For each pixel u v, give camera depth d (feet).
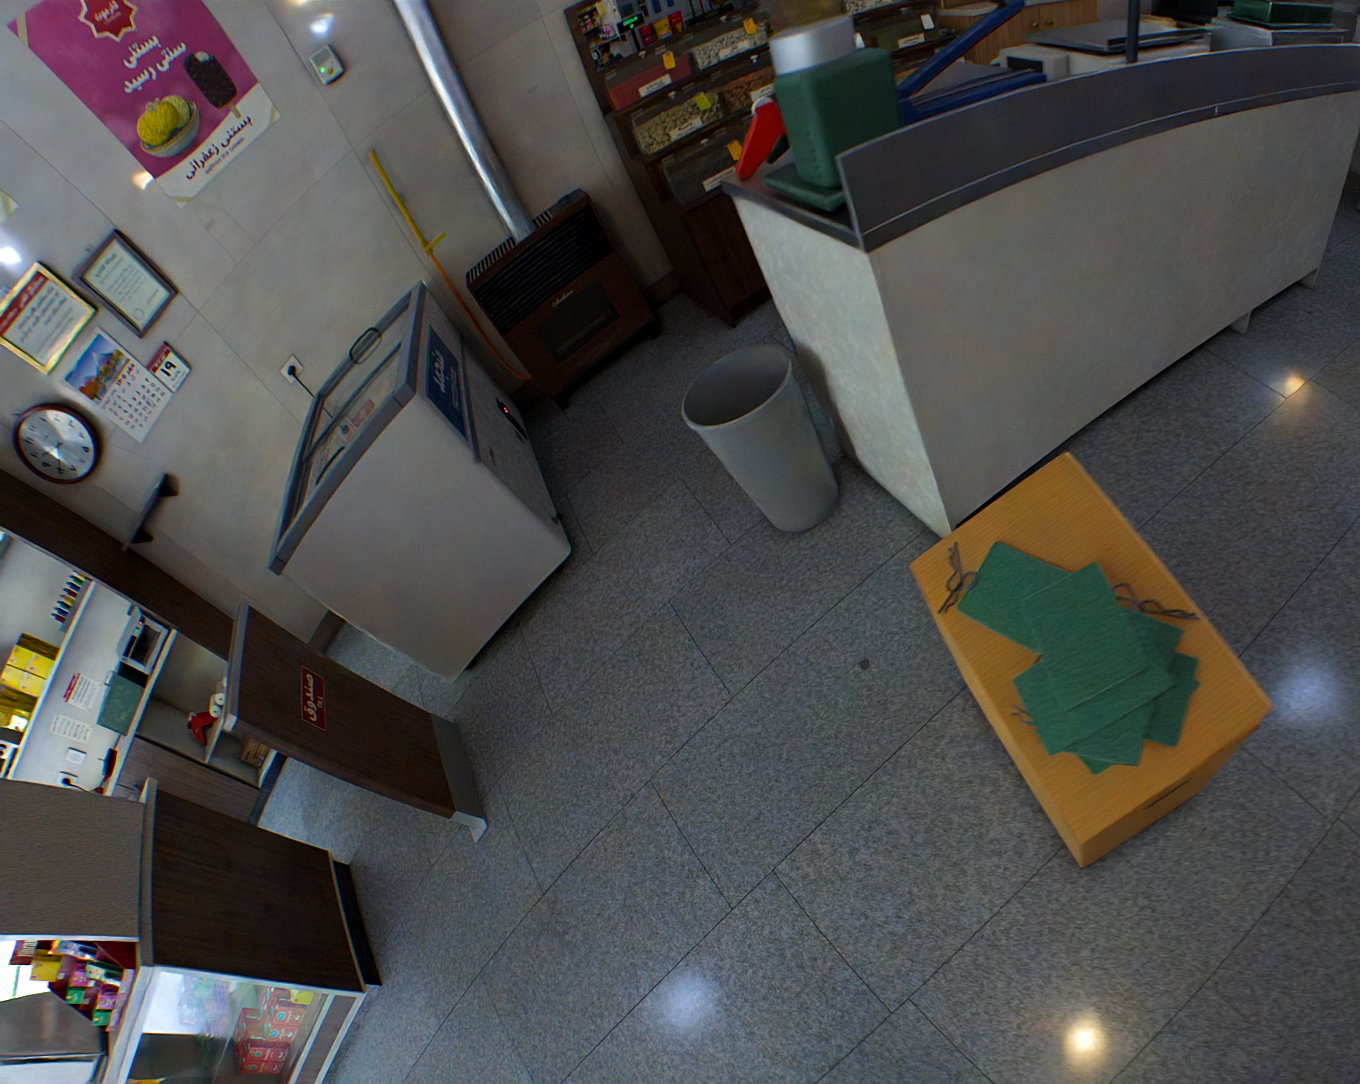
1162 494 5.296
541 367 5.453
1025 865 4.015
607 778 4.185
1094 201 3.328
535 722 4.367
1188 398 5.818
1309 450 5.552
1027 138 2.609
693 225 5.156
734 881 3.904
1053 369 4.322
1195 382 5.922
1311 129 4.235
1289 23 3.114
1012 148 2.602
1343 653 4.665
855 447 5.108
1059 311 3.898
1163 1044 3.509
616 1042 3.297
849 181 2.146
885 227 2.471
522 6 2.195
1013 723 2.706
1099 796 2.539
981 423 4.148
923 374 3.406
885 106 2.224
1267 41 3.088
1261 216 4.794
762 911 3.825
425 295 3.610
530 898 3.702
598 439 5.844
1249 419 5.708
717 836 4.037
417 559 3.368
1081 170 3.053
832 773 4.264
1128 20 2.732
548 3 2.424
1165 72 2.783
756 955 3.690
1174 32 3.069
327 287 2.486
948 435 3.971
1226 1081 3.390
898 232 2.546
